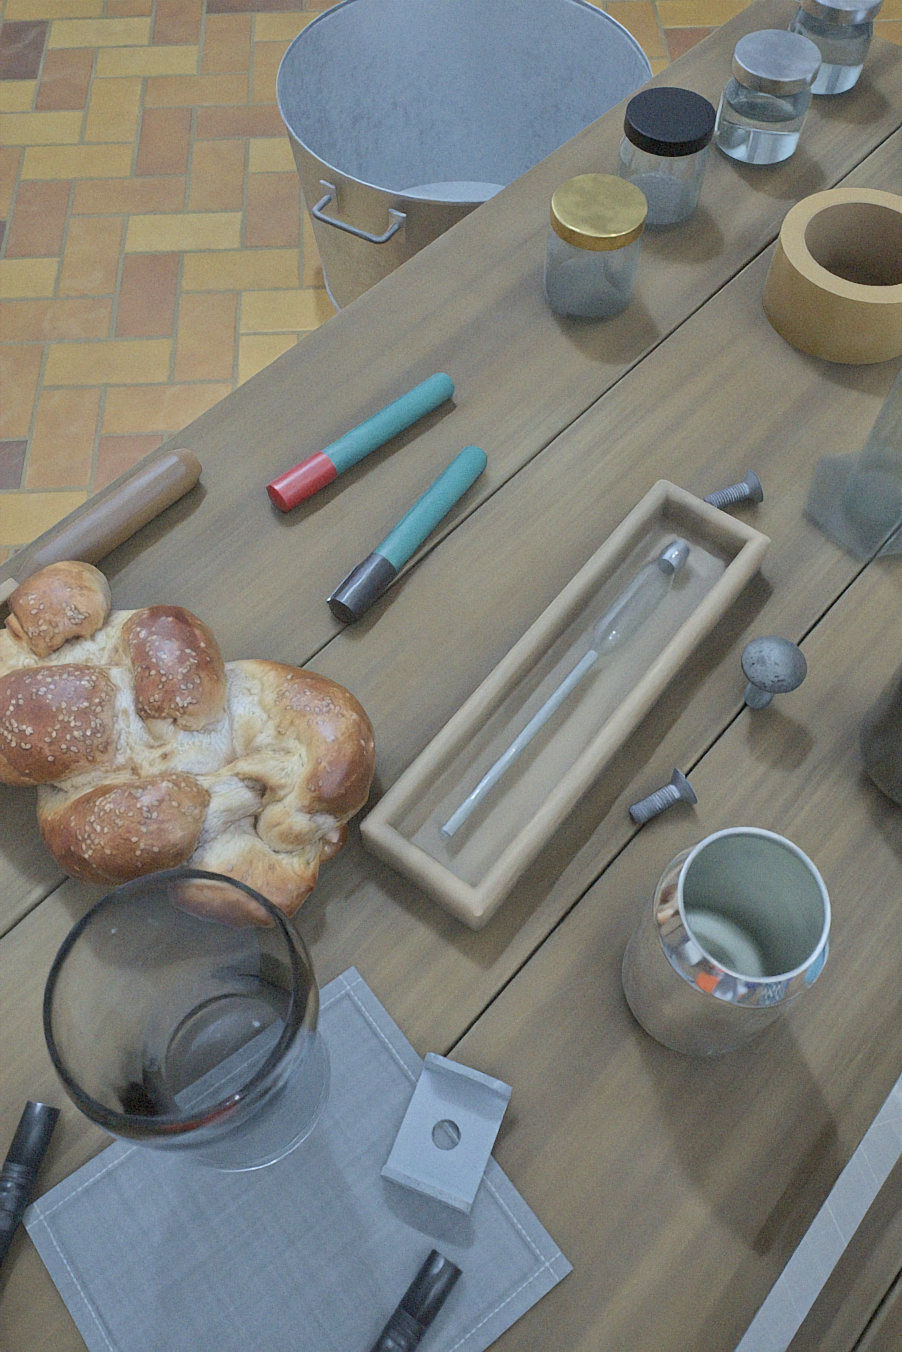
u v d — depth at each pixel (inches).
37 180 84.58
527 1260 17.30
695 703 22.35
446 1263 16.79
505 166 82.62
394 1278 17.17
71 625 20.65
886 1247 17.47
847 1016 19.25
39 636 20.56
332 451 24.76
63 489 69.48
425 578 23.89
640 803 20.89
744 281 28.55
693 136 27.32
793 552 24.23
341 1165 17.98
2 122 88.09
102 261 79.95
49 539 24.40
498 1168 17.96
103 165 85.41
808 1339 16.84
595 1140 18.25
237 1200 17.72
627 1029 19.14
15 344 75.83
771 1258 17.39
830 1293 17.15
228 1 96.68
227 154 86.07
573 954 19.80
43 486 69.55
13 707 19.20
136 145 86.72
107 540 23.55
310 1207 17.67
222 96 89.82
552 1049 18.98
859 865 20.63
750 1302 17.09
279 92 67.05
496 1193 17.77
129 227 81.78
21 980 19.56
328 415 26.23
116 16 95.59
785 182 30.52
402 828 20.65
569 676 21.72
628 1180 17.95
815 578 23.89
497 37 75.62
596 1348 16.79
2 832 20.95
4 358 75.09
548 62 75.55
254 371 74.50
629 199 26.13
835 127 31.75
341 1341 16.75
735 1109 18.49
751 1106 18.52
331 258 71.61
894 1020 19.22
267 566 24.04
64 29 94.53
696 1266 17.33
